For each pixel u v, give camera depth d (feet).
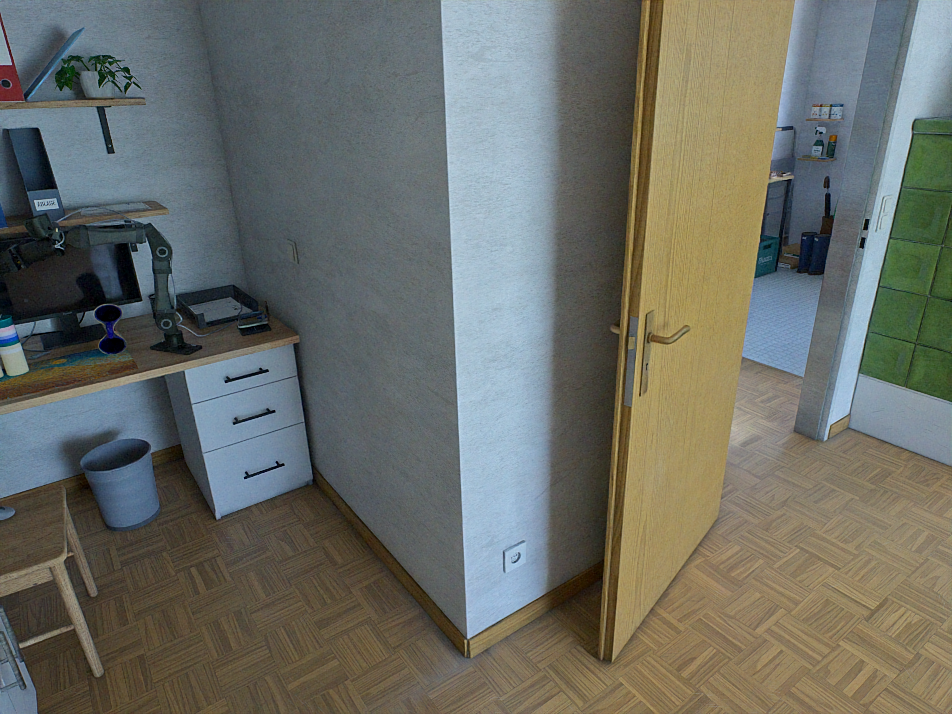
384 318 6.032
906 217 8.941
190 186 8.954
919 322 9.114
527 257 5.230
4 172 7.702
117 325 8.648
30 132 7.672
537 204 5.121
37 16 7.445
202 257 9.336
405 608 7.004
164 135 8.576
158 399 9.583
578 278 5.660
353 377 7.087
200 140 8.852
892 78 8.018
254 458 8.531
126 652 6.545
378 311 6.105
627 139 5.494
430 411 5.716
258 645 6.585
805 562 7.511
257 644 6.597
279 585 7.382
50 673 6.329
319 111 6.085
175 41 8.325
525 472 6.038
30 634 6.799
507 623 6.533
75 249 7.946
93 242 6.895
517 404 5.690
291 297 8.206
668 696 5.914
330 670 6.277
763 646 6.410
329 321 7.275
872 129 8.316
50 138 7.864
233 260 9.611
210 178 9.075
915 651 6.307
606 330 6.105
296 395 8.614
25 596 7.323
